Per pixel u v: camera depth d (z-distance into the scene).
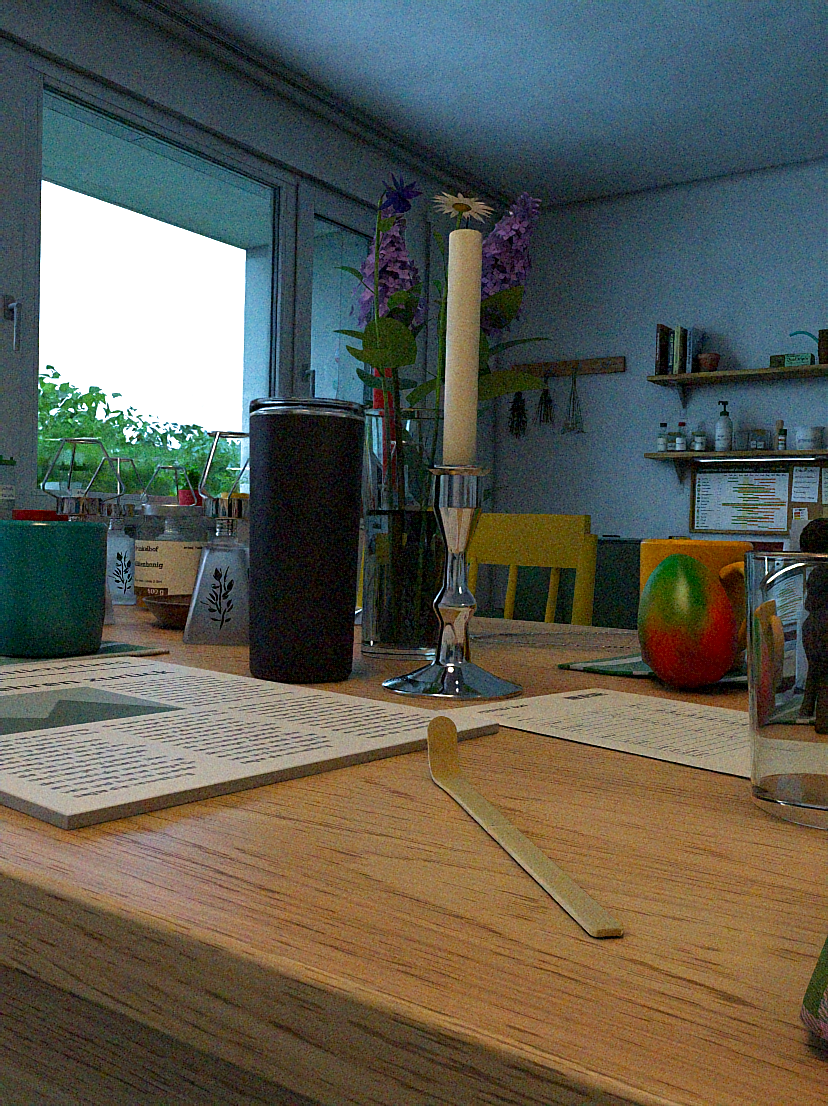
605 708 0.578
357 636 0.935
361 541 2.316
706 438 4.538
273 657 0.643
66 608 0.710
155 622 1.011
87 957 0.271
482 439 5.051
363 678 0.674
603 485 4.819
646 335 4.696
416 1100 0.211
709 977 0.231
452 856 0.311
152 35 3.273
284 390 3.904
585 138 4.108
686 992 0.223
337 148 4.049
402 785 0.395
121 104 3.232
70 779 0.369
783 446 4.196
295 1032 0.229
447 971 0.230
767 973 0.234
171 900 0.268
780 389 4.356
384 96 3.765
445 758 0.410
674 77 3.546
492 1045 0.201
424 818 0.351
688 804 0.380
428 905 0.270
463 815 0.356
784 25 3.173
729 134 4.030
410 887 0.283
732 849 0.327
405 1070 0.212
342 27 3.260
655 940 0.251
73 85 3.084
